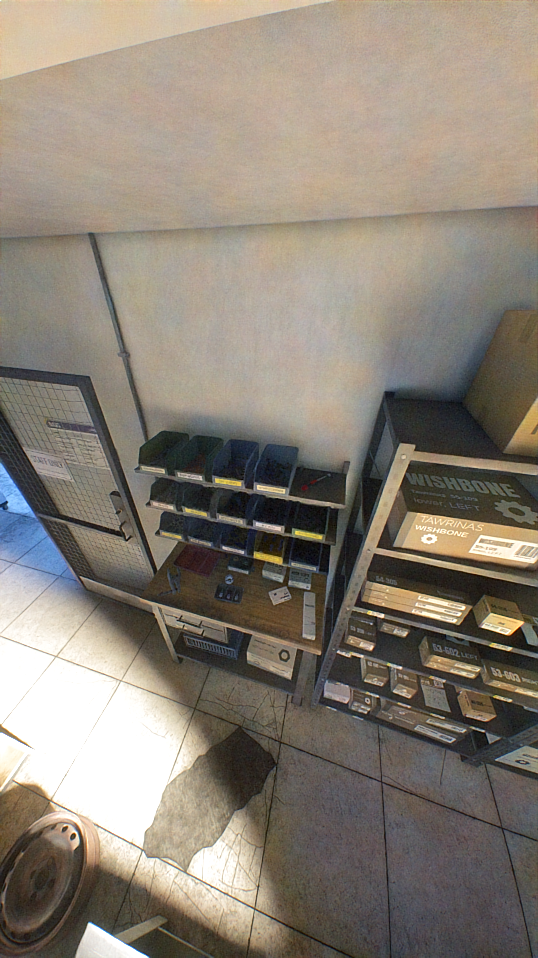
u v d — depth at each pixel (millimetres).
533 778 1558
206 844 1444
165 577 1686
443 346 933
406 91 286
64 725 1829
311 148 404
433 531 852
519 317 737
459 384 981
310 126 348
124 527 1697
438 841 1448
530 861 1393
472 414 885
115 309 1170
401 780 1624
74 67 248
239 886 1341
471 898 1309
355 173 496
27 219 820
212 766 1672
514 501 870
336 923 1260
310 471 1293
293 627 1436
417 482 956
